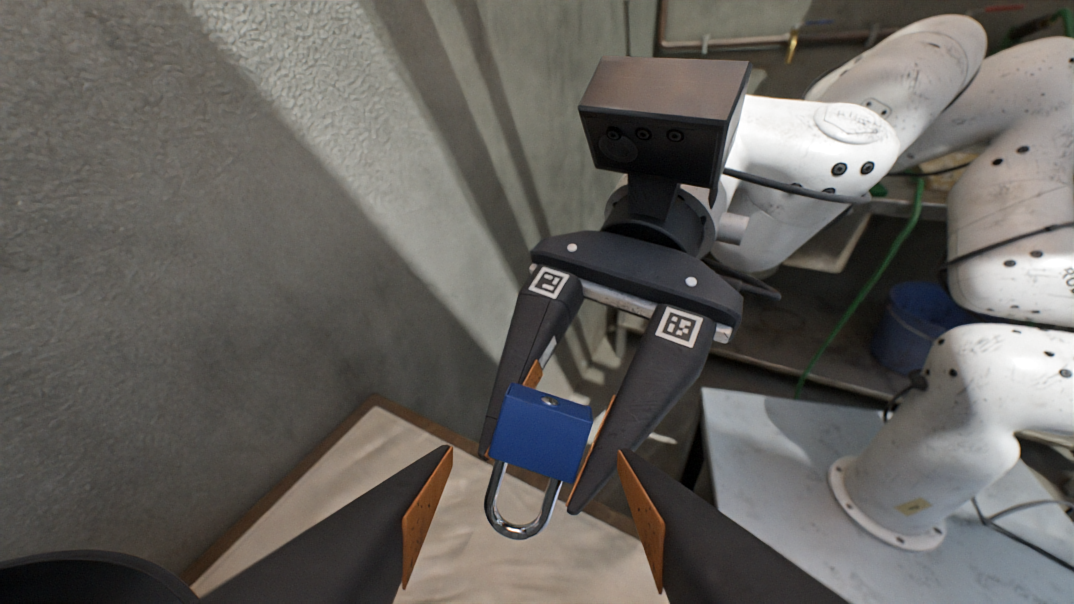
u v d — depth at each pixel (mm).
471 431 875
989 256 367
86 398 301
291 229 412
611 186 1399
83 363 295
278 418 448
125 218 297
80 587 211
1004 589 430
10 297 257
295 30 372
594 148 189
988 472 376
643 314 212
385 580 86
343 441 503
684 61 155
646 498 111
